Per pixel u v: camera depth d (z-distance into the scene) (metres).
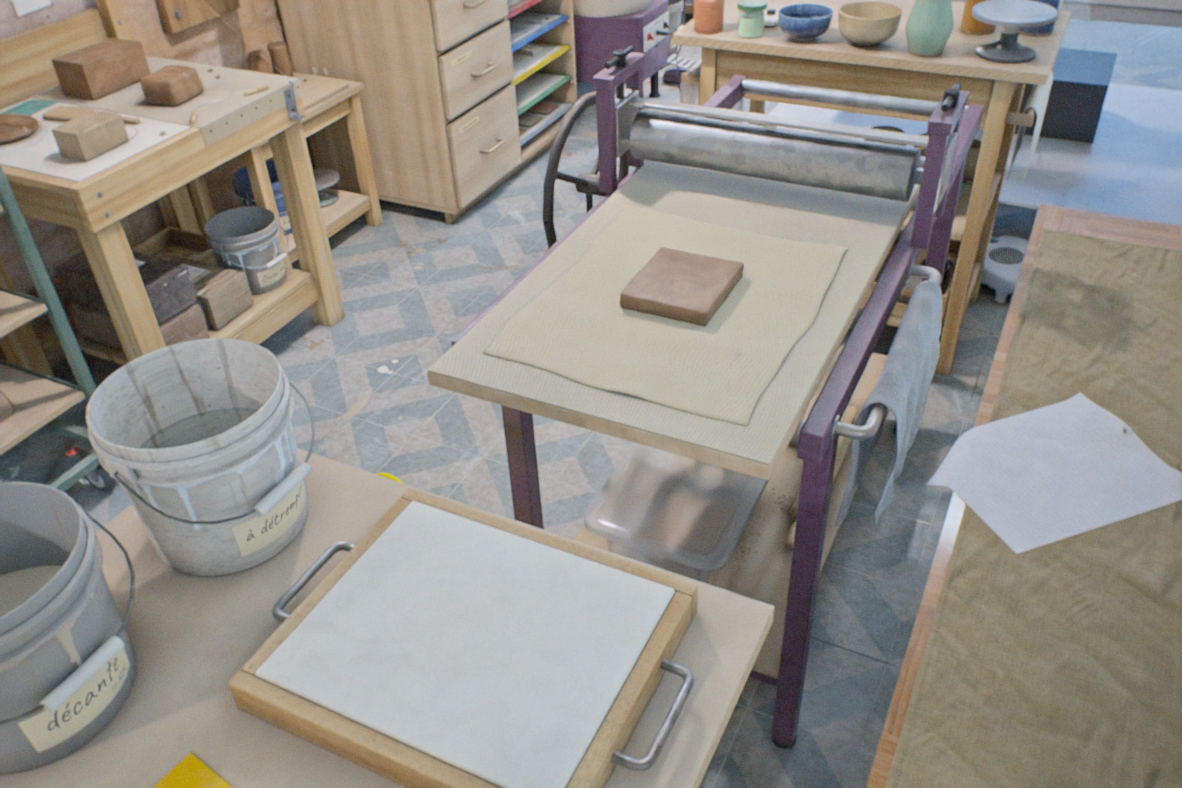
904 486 2.403
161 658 1.015
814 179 1.700
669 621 0.972
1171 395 1.397
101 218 2.240
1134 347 1.493
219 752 0.924
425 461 2.555
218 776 0.901
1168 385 1.415
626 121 1.840
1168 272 1.661
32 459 2.631
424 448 2.598
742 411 1.272
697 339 1.406
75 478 2.347
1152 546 1.170
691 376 1.339
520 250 3.441
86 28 2.763
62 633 0.865
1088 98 3.310
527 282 1.561
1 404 2.288
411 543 1.069
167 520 1.045
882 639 2.039
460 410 2.722
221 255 2.815
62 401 2.287
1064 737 0.974
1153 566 1.145
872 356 2.485
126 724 0.953
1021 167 3.259
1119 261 1.697
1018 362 1.475
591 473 2.490
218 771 0.908
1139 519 1.206
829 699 1.929
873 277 1.557
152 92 2.534
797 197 1.760
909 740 0.978
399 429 2.667
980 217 2.460
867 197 1.748
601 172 1.851
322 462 1.254
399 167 3.552
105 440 0.991
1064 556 1.163
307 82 3.339
